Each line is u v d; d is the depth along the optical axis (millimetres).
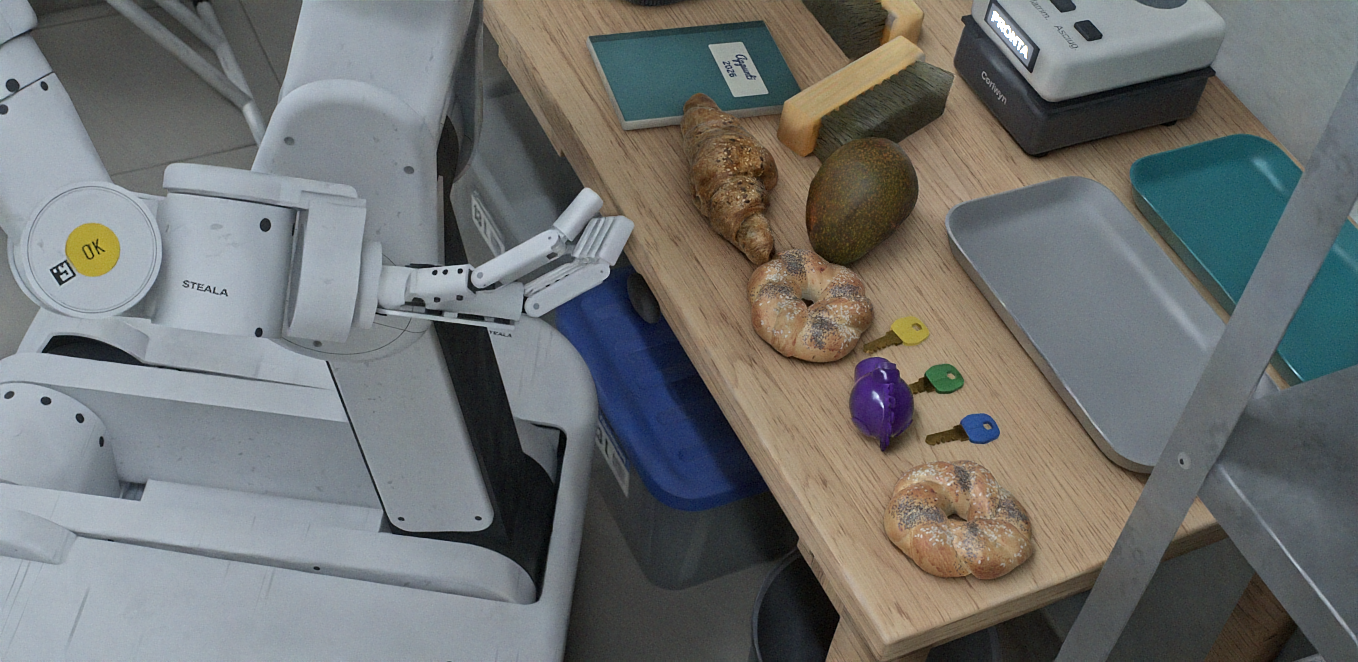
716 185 1294
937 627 1103
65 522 1540
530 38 1435
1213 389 942
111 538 1541
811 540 1149
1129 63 1374
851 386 1225
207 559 1536
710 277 1279
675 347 2000
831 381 1226
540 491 1649
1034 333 1280
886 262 1313
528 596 1583
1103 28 1370
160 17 2604
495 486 1536
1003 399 1236
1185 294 1308
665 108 1383
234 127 2464
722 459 1900
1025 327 1282
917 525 1121
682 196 1332
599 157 1349
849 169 1273
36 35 2543
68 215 990
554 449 1718
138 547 1534
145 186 2364
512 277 1027
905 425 1184
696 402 1947
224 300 1027
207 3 2604
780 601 1800
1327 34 1416
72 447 1625
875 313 1276
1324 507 945
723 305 1261
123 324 1681
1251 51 1499
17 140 978
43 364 1659
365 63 1171
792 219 1331
